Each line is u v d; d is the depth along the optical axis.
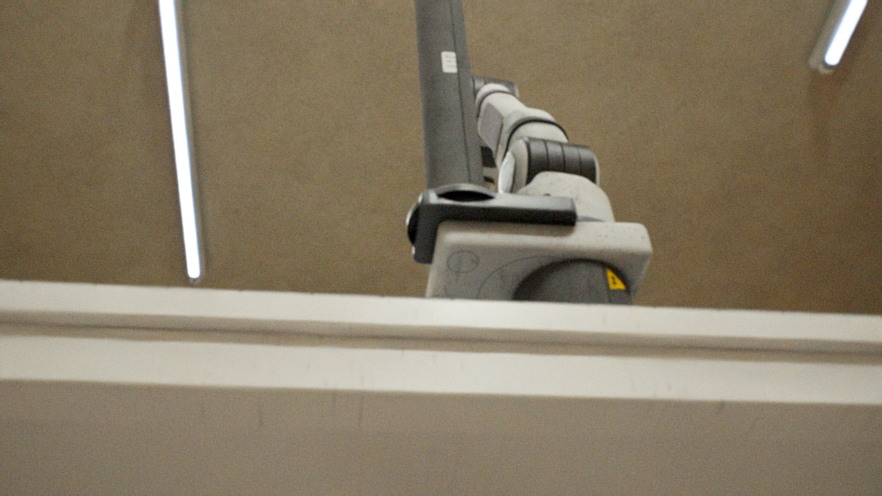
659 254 3.401
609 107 2.920
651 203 3.219
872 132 3.035
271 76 2.786
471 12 2.661
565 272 0.800
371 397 0.558
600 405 0.574
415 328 0.580
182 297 0.574
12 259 3.281
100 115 2.859
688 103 2.922
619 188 3.164
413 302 0.592
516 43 2.741
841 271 3.510
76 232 3.202
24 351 0.547
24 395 0.544
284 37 2.693
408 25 2.682
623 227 0.826
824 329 0.614
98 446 0.658
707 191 3.190
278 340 0.573
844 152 3.091
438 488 0.716
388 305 0.588
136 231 3.211
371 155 3.017
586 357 0.590
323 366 0.564
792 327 0.612
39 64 2.719
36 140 2.915
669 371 0.589
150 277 3.375
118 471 0.682
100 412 0.558
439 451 0.680
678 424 0.593
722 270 3.477
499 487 0.719
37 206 3.110
